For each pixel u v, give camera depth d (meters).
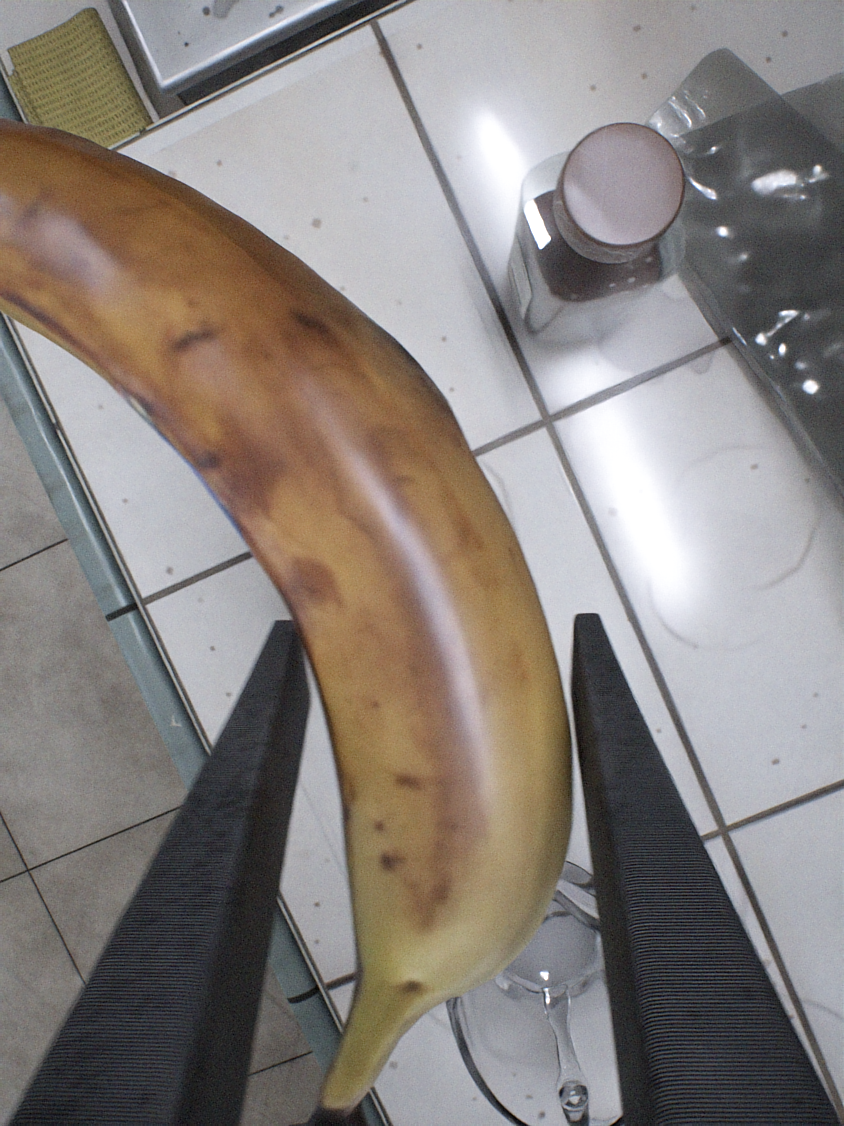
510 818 0.124
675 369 0.400
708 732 0.415
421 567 0.124
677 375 0.400
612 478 0.406
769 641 0.409
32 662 1.292
